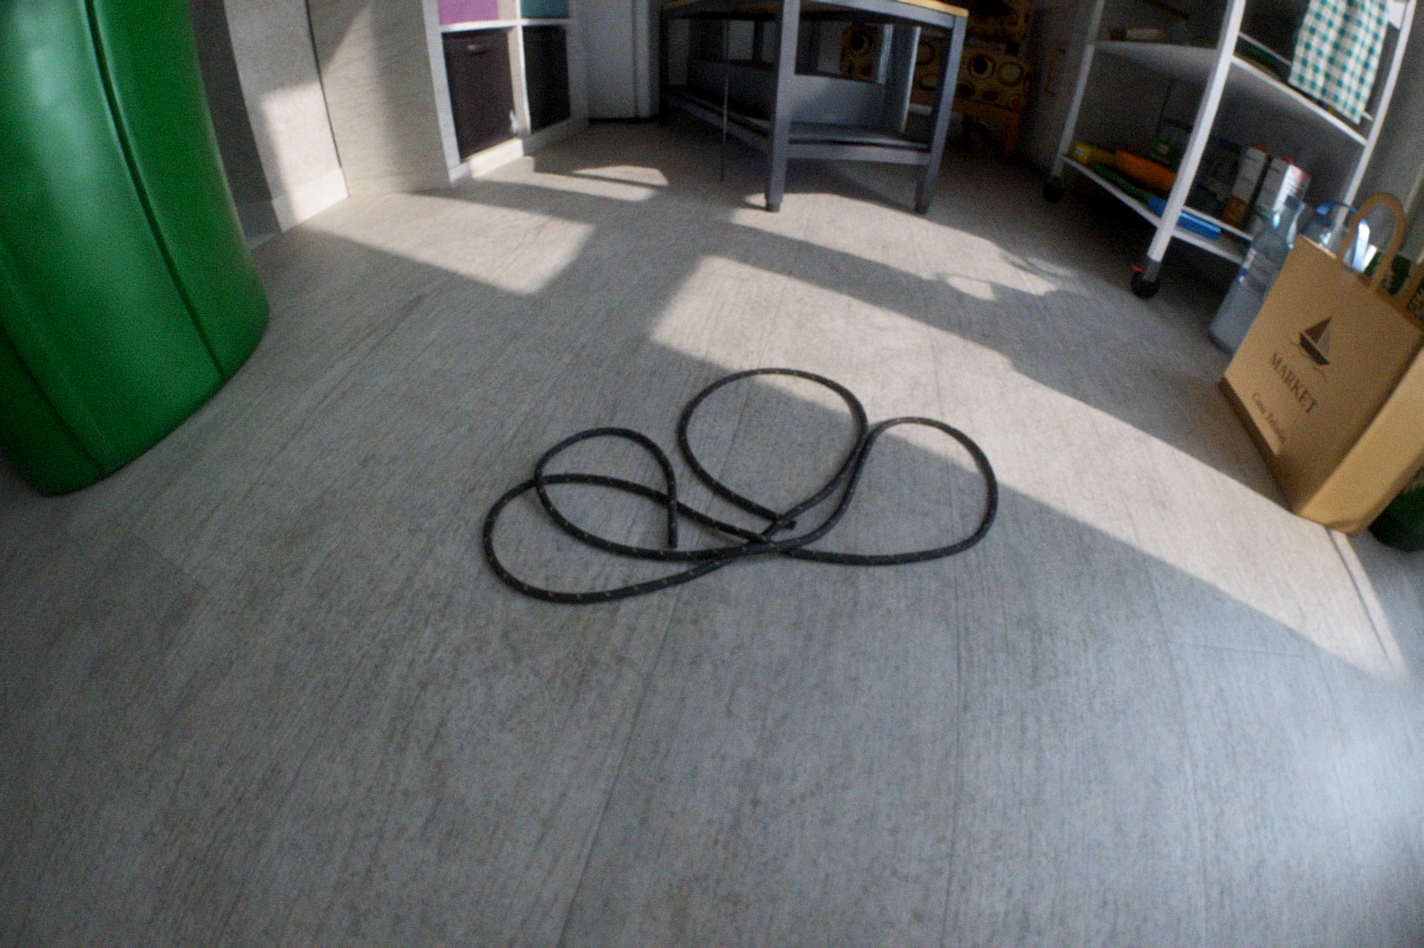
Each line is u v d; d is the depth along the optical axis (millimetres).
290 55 790
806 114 918
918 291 702
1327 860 164
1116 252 1008
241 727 245
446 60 921
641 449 448
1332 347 364
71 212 241
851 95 905
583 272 702
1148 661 306
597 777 261
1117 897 196
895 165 1340
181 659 267
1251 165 685
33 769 160
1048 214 1158
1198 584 352
